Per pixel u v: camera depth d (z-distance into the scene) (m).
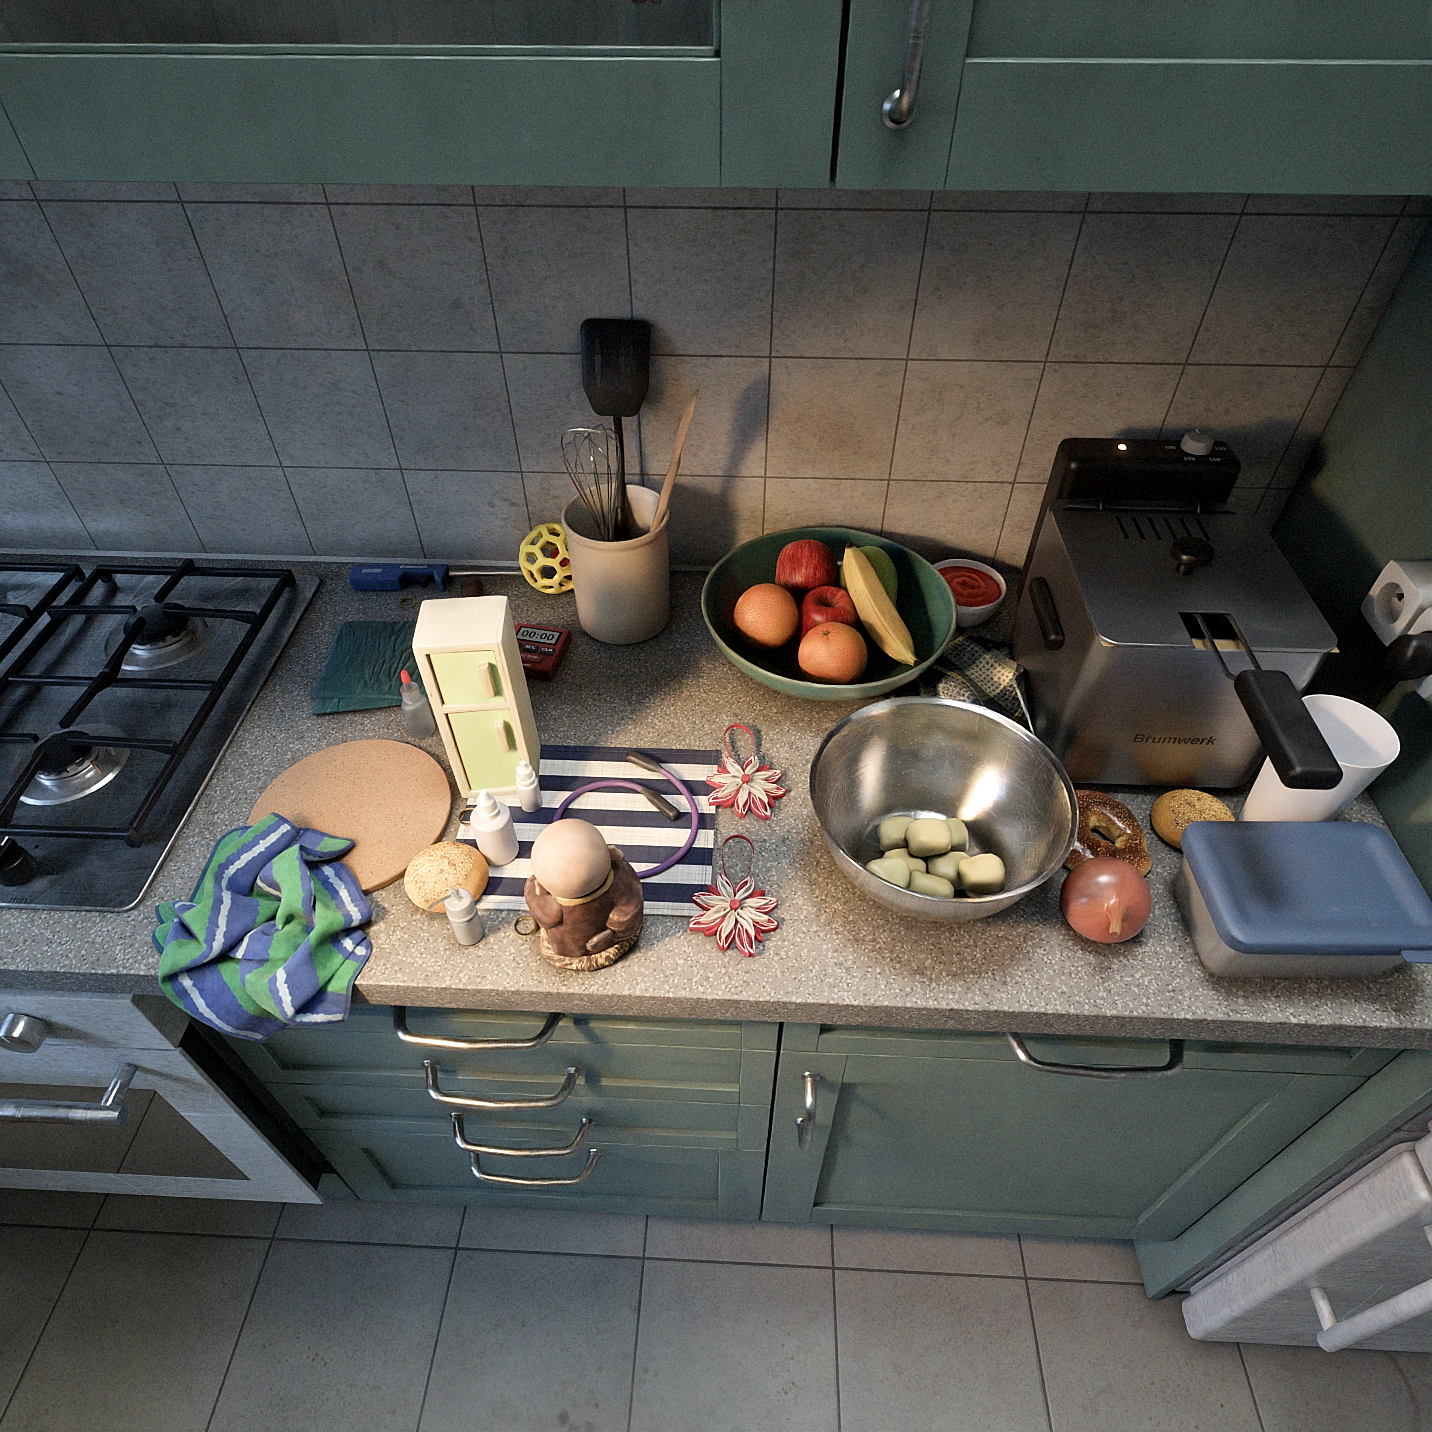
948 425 1.062
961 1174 1.205
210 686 1.031
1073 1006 0.787
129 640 1.059
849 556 1.043
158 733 1.008
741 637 1.057
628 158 0.588
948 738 0.911
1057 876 0.880
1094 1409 1.323
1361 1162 0.997
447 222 0.931
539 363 1.032
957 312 0.970
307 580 1.199
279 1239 1.481
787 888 0.872
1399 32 0.530
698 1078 1.029
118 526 1.219
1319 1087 0.952
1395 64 0.535
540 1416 1.320
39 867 0.884
